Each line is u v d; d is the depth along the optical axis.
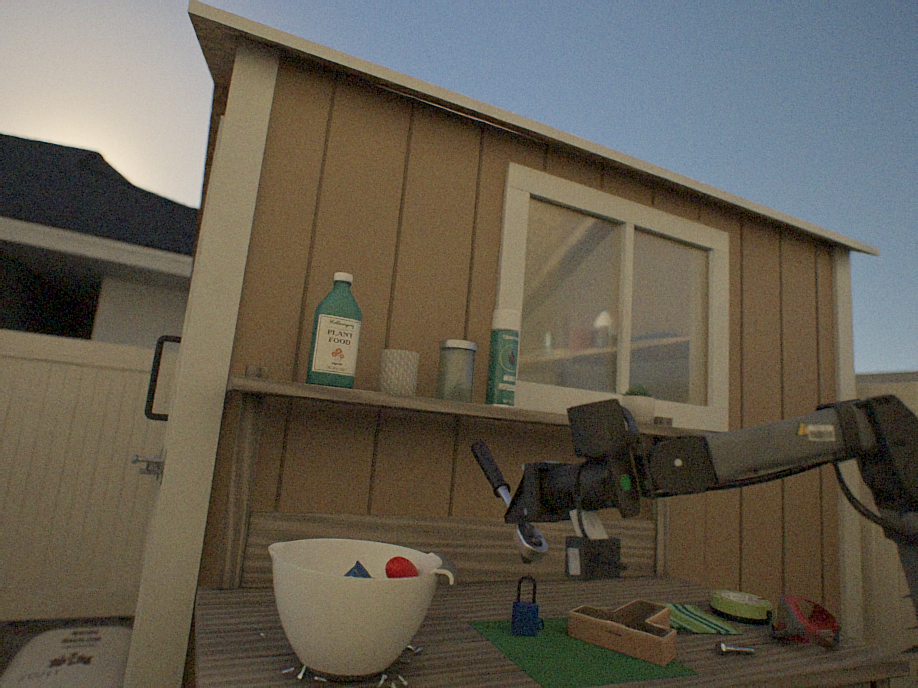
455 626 0.970
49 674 2.256
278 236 1.236
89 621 3.099
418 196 1.391
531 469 0.722
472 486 1.361
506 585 1.270
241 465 1.090
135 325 6.574
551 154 1.582
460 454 1.357
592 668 0.836
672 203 1.763
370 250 1.322
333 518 1.159
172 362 3.329
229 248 1.170
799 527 1.839
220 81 2.206
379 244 1.333
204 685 0.677
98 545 3.078
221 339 1.143
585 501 0.684
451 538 1.262
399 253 1.352
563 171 1.593
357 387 1.271
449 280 1.400
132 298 6.594
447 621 0.992
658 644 0.875
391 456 1.285
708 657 0.925
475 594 1.176
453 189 1.435
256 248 1.213
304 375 1.224
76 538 3.040
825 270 2.064
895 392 1.993
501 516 1.384
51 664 2.313
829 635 1.104
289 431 1.197
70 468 3.066
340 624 0.674
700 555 1.642
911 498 0.581
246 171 1.203
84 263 5.942
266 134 1.231
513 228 1.474
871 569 1.991
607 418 0.668
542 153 1.569
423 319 1.358
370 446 1.267
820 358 1.989
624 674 0.824
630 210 1.657
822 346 2.002
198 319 1.129
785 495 1.828
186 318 1.289
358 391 1.072
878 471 0.622
